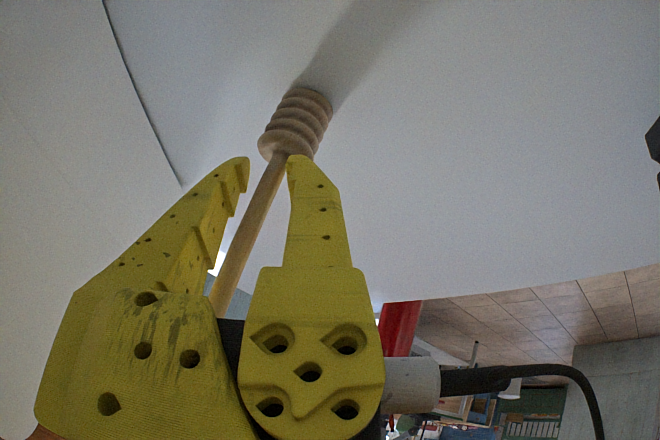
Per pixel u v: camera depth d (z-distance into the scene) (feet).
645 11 0.185
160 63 0.441
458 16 0.287
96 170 0.437
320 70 0.397
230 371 0.170
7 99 0.234
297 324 0.172
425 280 0.810
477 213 0.543
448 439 15.625
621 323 6.502
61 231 0.374
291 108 0.406
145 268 0.249
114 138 0.468
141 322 0.168
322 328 0.170
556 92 0.316
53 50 0.284
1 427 0.216
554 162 0.399
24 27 0.221
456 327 9.368
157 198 0.643
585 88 0.294
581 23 0.237
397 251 0.727
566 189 0.430
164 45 0.409
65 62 0.314
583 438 6.588
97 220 0.458
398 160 0.496
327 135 0.493
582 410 7.115
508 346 9.846
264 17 0.346
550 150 0.386
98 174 0.444
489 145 0.418
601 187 0.399
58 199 0.361
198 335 0.165
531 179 0.440
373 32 0.333
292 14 0.336
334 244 0.273
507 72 0.321
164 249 0.268
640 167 0.339
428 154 0.467
